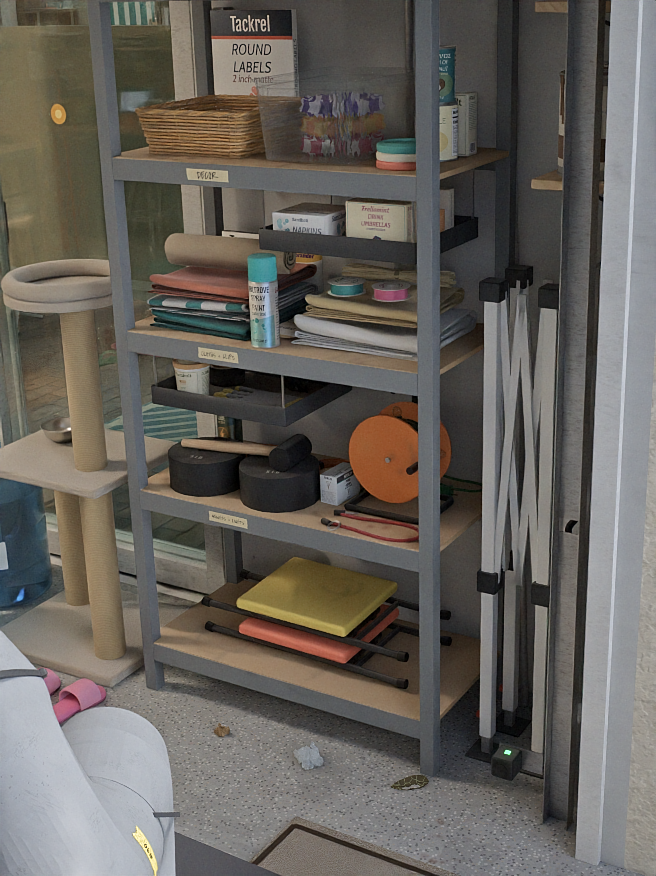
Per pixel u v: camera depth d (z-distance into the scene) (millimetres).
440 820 2852
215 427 3668
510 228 2899
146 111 2905
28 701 895
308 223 2780
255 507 3063
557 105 2827
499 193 2881
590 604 2510
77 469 3381
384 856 2735
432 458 2736
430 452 2733
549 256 2944
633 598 2479
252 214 3326
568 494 2586
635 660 2518
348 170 2645
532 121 2867
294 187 2707
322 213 2788
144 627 3344
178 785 3002
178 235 3121
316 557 3564
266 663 3233
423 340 2659
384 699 3061
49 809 869
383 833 2816
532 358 2851
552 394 2697
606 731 2595
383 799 2930
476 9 2854
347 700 3066
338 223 2810
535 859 2719
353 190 2637
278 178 2720
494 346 2732
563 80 2435
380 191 2606
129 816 915
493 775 2783
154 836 931
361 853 2746
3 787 869
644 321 2299
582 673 2767
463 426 3197
